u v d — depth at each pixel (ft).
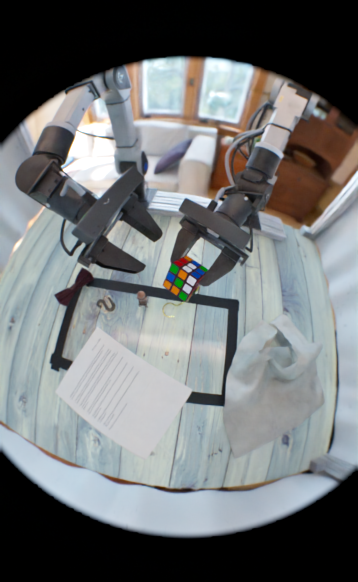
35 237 1.510
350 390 1.043
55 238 1.524
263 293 1.509
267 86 2.283
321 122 2.271
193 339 1.287
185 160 3.311
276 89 0.438
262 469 0.884
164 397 1.090
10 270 1.312
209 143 3.887
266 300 1.484
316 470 0.757
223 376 1.196
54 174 0.457
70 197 0.548
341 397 1.112
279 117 0.544
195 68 2.119
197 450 0.951
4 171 0.857
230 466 0.900
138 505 0.549
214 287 1.476
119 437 0.925
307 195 4.782
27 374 0.980
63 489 0.456
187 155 3.356
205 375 1.190
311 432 1.018
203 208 0.761
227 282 1.510
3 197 1.014
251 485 2.410
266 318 1.415
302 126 2.667
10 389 0.881
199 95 3.173
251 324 1.380
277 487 0.737
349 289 1.308
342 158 2.944
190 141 3.643
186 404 1.092
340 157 2.955
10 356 0.998
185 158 3.301
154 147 4.297
